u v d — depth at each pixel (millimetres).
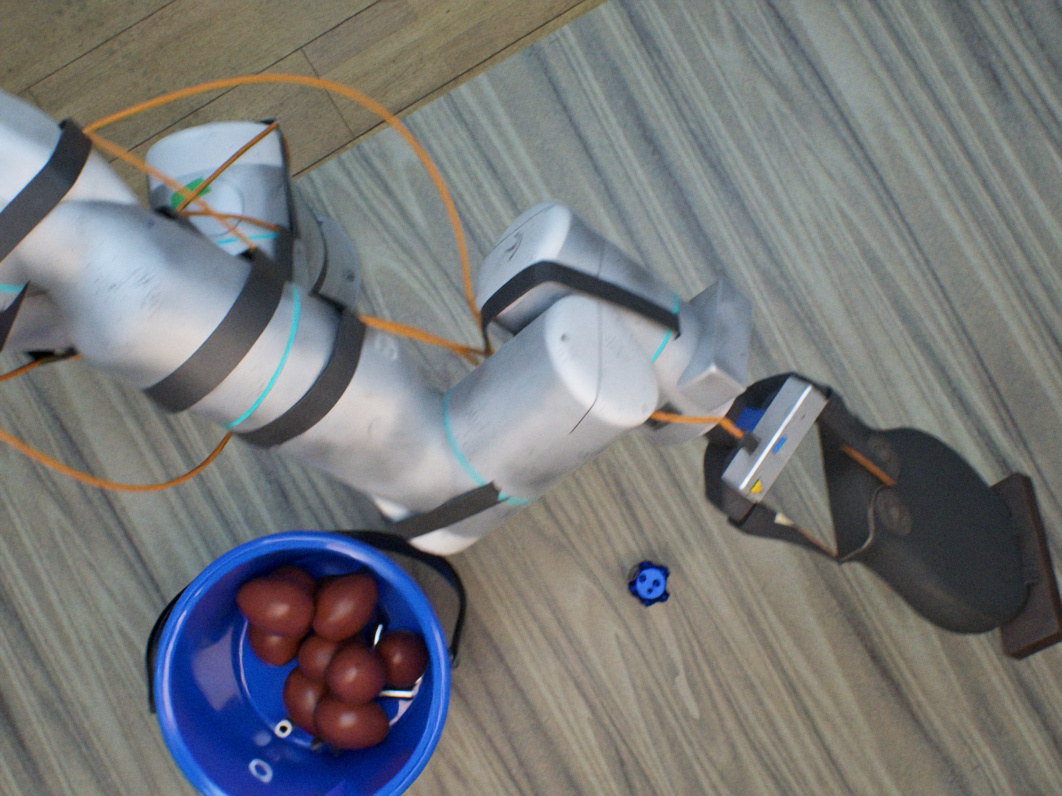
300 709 1581
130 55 2508
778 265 1677
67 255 900
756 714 1646
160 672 1382
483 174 1683
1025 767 1643
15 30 2510
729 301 1124
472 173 1683
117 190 923
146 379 942
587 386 982
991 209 1681
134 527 1657
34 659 1648
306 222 1394
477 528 1084
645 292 1086
